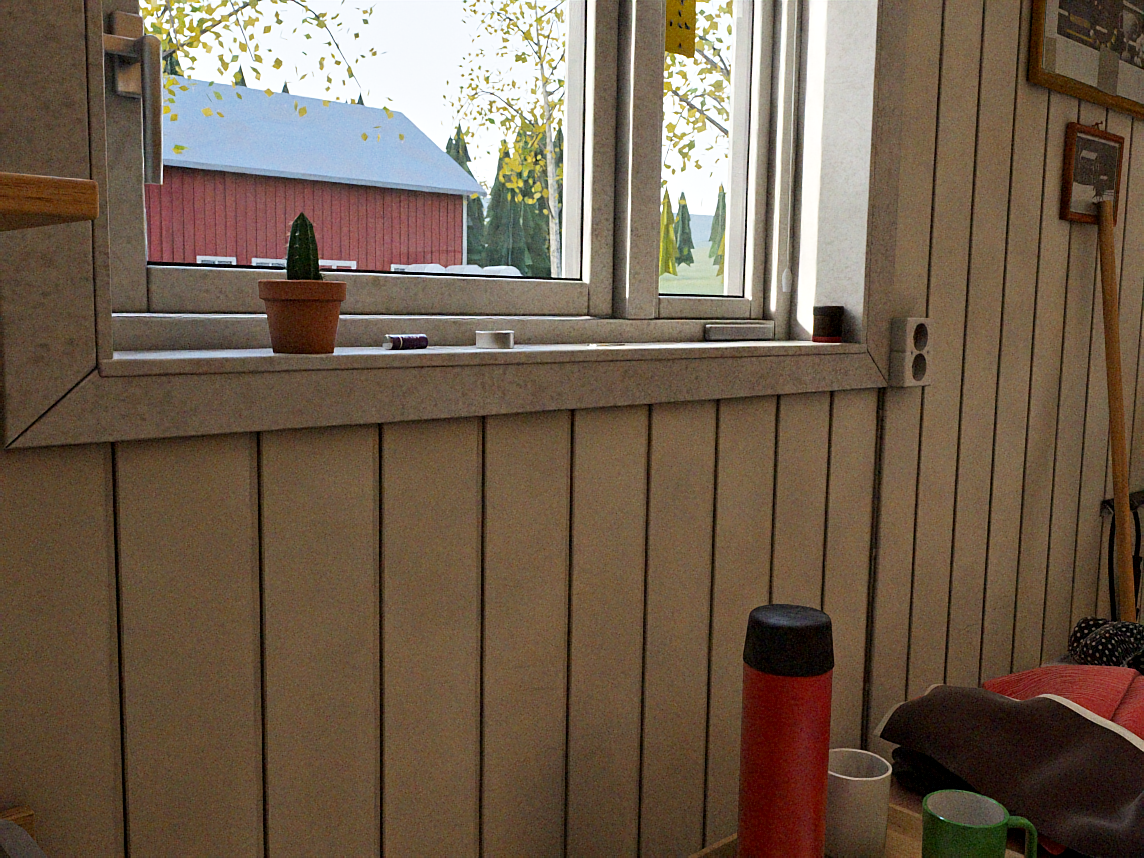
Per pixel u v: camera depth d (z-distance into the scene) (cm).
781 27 148.0
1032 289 181.6
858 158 144.3
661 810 129.2
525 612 111.4
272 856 94.1
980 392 172.8
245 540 89.6
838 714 153.6
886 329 149.6
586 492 115.6
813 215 150.1
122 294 93.3
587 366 111.9
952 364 165.9
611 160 130.8
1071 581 204.1
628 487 119.9
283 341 90.9
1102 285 192.1
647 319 134.8
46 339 76.2
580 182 129.7
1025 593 191.1
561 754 117.0
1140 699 124.7
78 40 75.8
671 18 137.3
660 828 129.4
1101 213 191.3
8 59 72.9
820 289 150.0
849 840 112.9
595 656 119.0
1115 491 191.9
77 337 77.6
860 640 155.6
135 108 92.6
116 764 84.5
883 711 161.9
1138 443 220.1
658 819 128.9
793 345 135.3
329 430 93.9
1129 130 202.1
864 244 144.5
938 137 156.9
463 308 118.0
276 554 91.6
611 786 122.8
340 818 98.5
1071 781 115.0
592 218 129.6
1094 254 196.9
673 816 130.8
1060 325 190.2
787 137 149.9
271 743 93.0
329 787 97.4
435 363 98.7
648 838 128.0
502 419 106.8
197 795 88.9
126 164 92.5
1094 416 203.9
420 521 101.3
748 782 105.0
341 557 95.9
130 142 92.6
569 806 118.5
